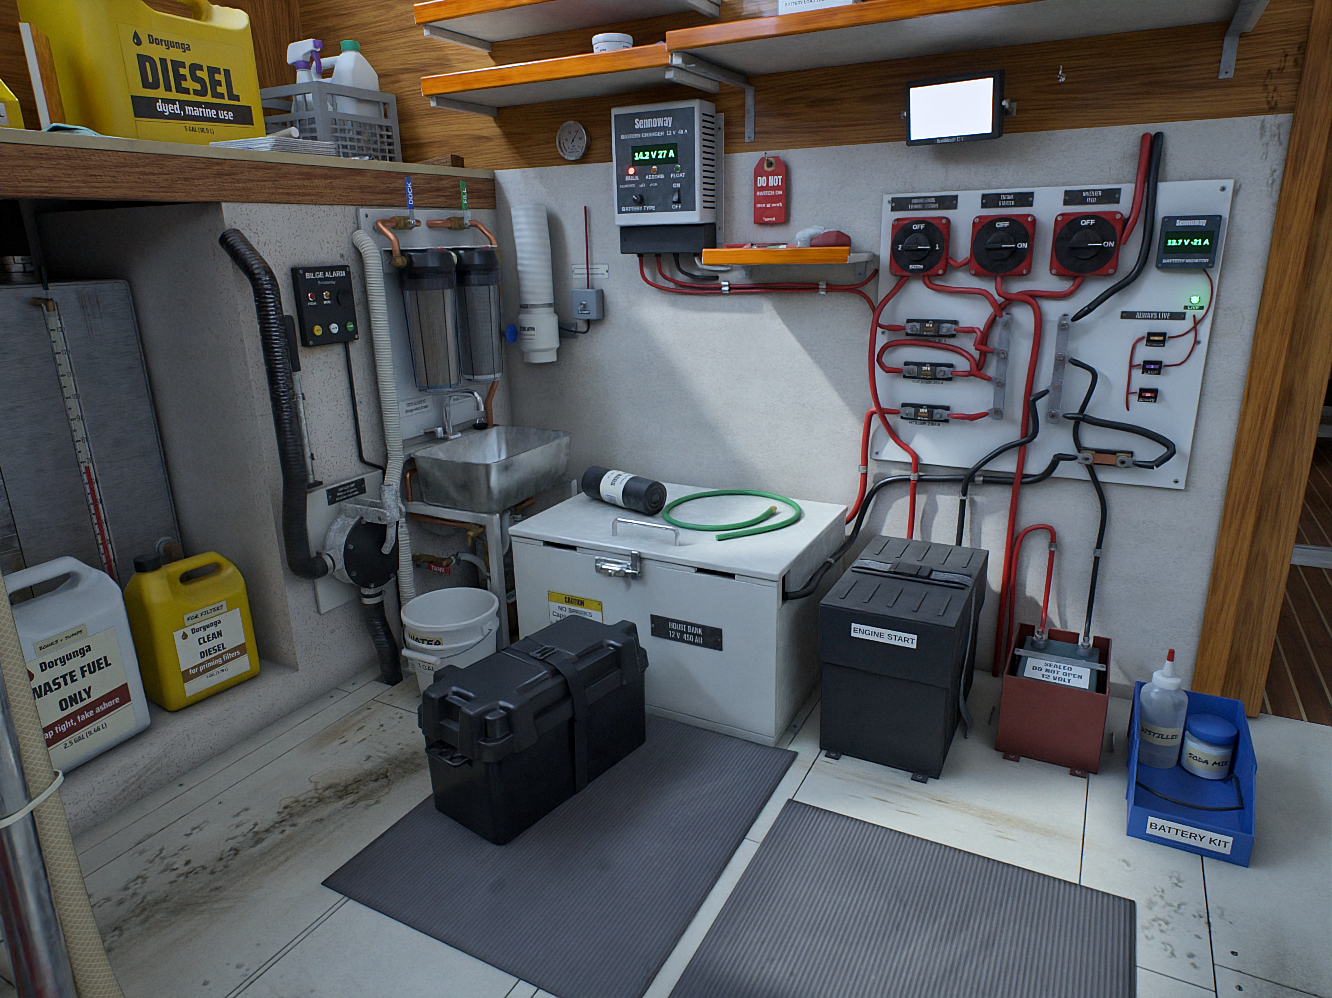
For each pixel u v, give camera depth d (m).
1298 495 1.490
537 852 1.314
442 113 2.099
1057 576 1.704
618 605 1.653
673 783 1.472
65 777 1.400
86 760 1.425
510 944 1.143
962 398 1.686
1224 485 1.525
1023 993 1.052
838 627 1.473
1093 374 1.534
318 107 1.925
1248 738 1.361
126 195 1.327
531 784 1.351
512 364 2.205
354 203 1.715
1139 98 1.431
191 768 1.546
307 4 2.205
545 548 1.702
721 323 1.899
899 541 1.758
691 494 1.886
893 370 1.710
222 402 1.617
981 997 1.048
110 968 0.634
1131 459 1.545
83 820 1.385
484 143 2.065
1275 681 1.760
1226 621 1.571
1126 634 1.672
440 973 1.104
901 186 1.645
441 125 2.110
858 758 1.532
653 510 1.777
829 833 1.340
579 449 2.177
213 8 1.786
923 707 1.445
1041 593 1.728
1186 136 1.415
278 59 2.187
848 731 1.527
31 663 1.323
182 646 1.566
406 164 1.824
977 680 1.791
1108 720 1.635
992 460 1.691
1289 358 1.443
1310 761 1.496
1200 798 1.400
